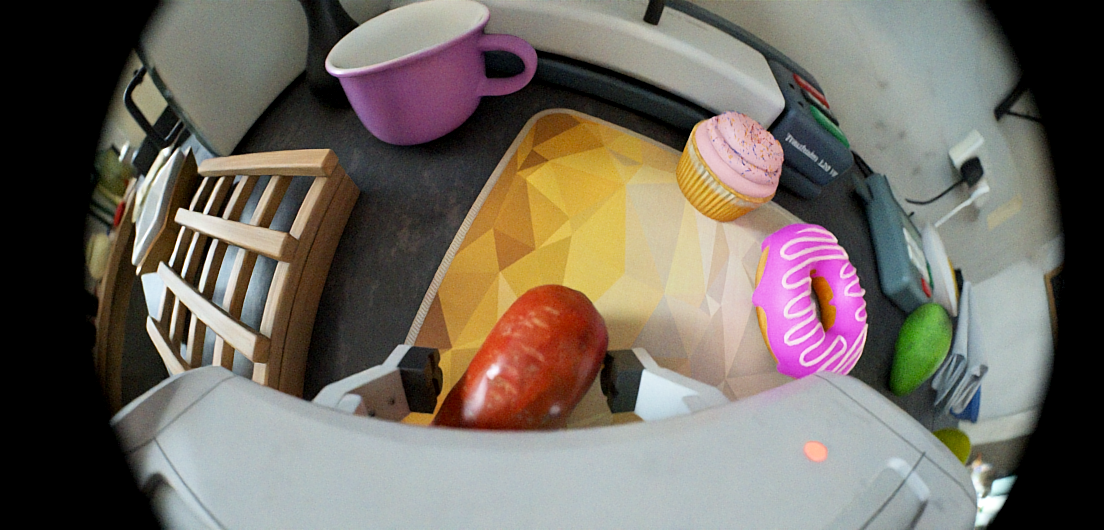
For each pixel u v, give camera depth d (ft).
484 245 0.420
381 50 0.375
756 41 0.520
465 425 0.221
